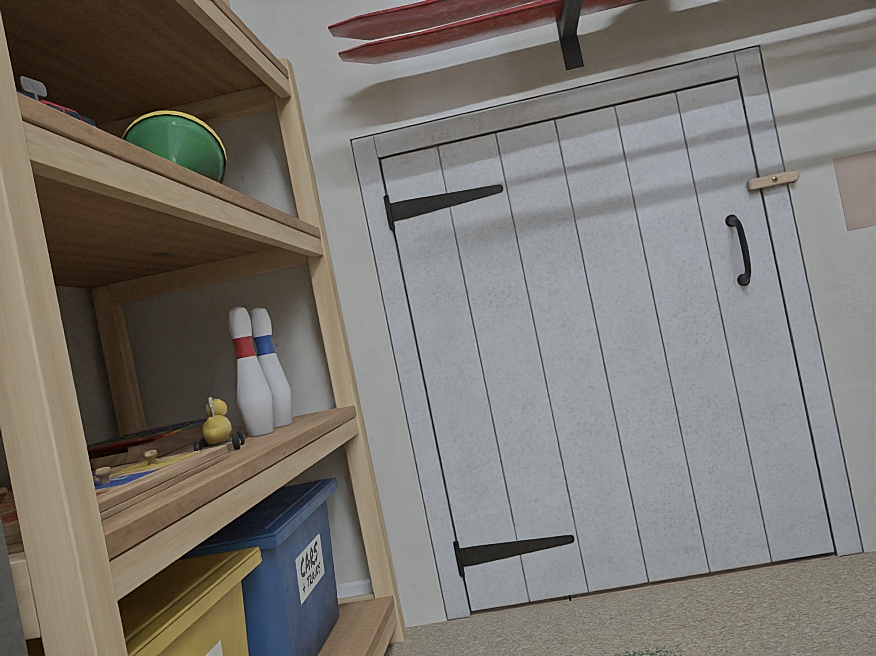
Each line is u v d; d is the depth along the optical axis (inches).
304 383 52.96
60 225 32.56
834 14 49.14
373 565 50.12
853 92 49.08
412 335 52.22
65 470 18.78
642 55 50.38
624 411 50.84
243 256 50.84
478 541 51.93
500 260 51.55
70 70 42.40
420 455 52.26
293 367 53.03
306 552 42.28
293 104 50.29
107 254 41.00
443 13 44.63
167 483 26.79
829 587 45.23
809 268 49.48
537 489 51.48
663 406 50.58
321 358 52.82
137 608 27.95
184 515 24.44
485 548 51.81
